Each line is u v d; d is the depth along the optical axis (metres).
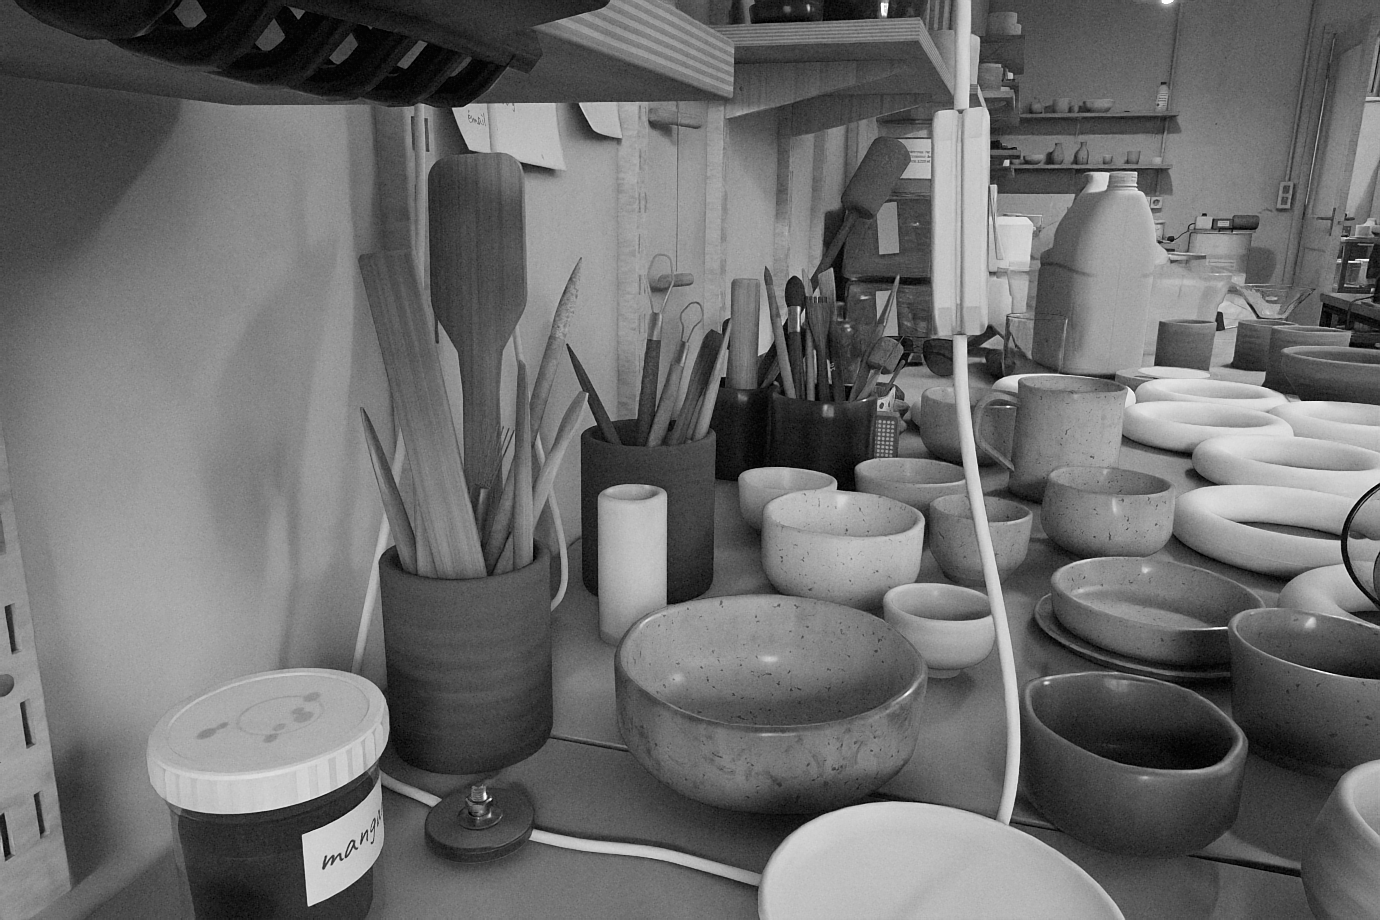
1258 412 1.120
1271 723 0.468
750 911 0.369
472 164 0.489
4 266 0.319
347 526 0.499
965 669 0.562
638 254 0.807
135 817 0.389
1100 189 1.490
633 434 0.696
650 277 0.886
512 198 0.486
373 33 0.145
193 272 0.392
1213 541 0.728
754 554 0.739
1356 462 0.947
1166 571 0.638
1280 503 0.813
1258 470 0.894
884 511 0.678
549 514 0.726
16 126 0.319
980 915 0.294
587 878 0.386
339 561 0.495
